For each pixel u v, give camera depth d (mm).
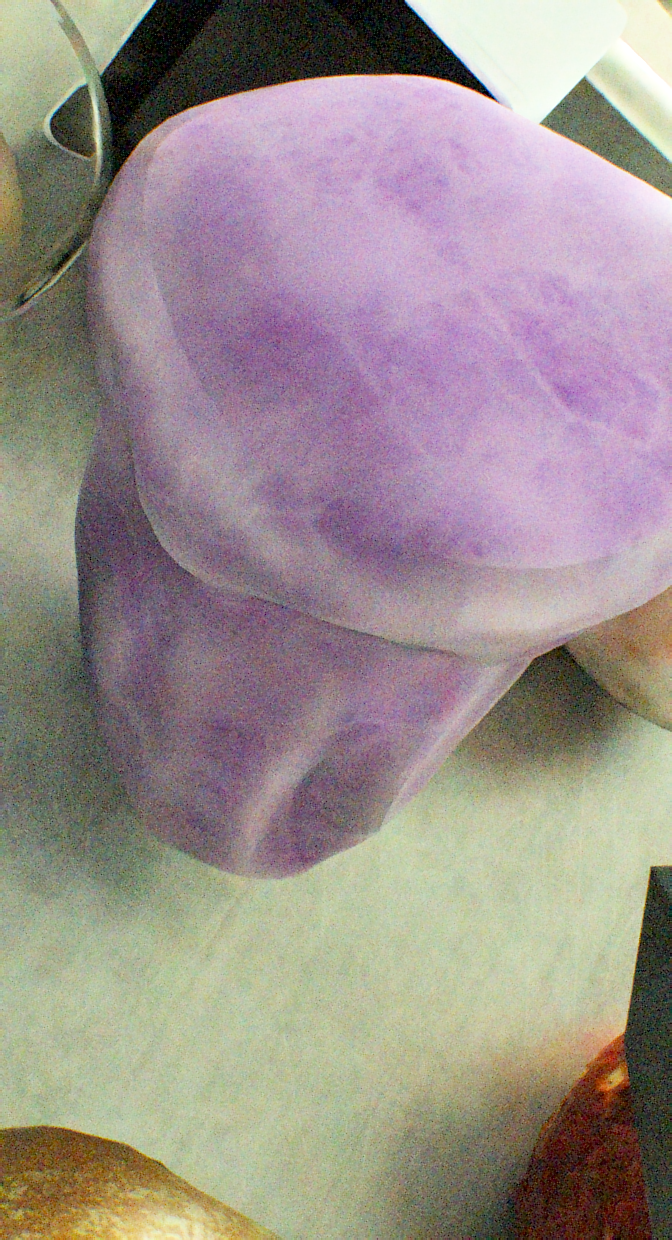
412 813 339
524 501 207
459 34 278
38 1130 257
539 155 245
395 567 197
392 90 243
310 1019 314
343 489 200
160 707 256
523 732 358
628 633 321
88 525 271
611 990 350
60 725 307
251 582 204
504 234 231
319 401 205
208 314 208
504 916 342
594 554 206
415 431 207
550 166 244
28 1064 286
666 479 217
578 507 209
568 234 236
